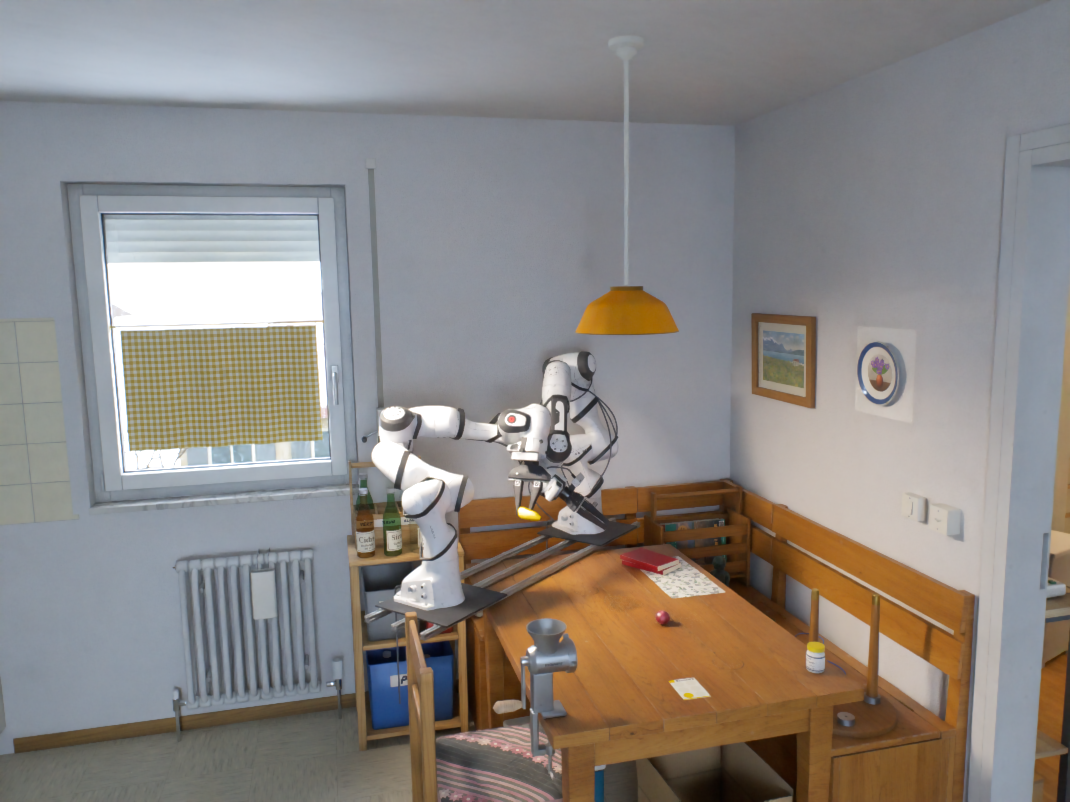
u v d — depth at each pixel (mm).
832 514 3007
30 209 2944
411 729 2293
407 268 3298
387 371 3331
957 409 2380
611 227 3486
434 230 3305
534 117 3317
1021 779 2334
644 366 3604
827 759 2098
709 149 3550
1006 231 2163
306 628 3383
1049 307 2149
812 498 3128
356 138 3187
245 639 3327
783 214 3227
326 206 3239
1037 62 2059
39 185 2941
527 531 3516
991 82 2202
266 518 3286
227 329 3230
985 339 2266
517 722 2840
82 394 3097
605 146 3434
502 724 2995
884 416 2696
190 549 3230
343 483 3414
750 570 3628
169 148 3029
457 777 2139
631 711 1944
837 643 3016
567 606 2583
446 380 3395
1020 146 2107
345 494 3322
